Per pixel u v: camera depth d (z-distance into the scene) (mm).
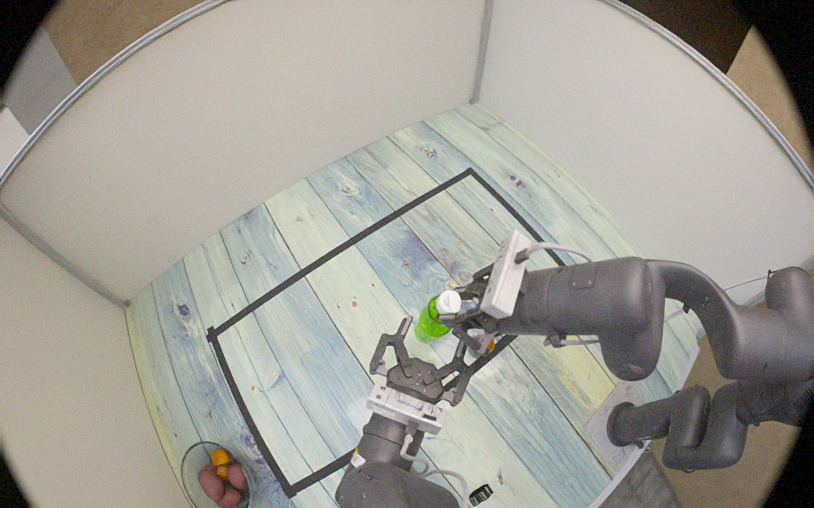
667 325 729
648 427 462
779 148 236
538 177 985
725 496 613
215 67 526
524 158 1026
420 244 873
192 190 741
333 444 647
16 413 180
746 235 428
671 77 440
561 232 884
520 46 814
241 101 647
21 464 138
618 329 235
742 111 296
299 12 537
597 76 653
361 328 772
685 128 490
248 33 509
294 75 683
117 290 745
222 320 785
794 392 114
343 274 838
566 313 275
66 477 224
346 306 798
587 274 262
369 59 773
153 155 576
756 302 430
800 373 92
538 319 305
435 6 708
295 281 833
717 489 681
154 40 365
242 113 676
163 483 507
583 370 698
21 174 276
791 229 270
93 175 467
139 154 542
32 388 250
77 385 405
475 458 623
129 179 563
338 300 806
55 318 413
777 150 244
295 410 682
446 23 785
